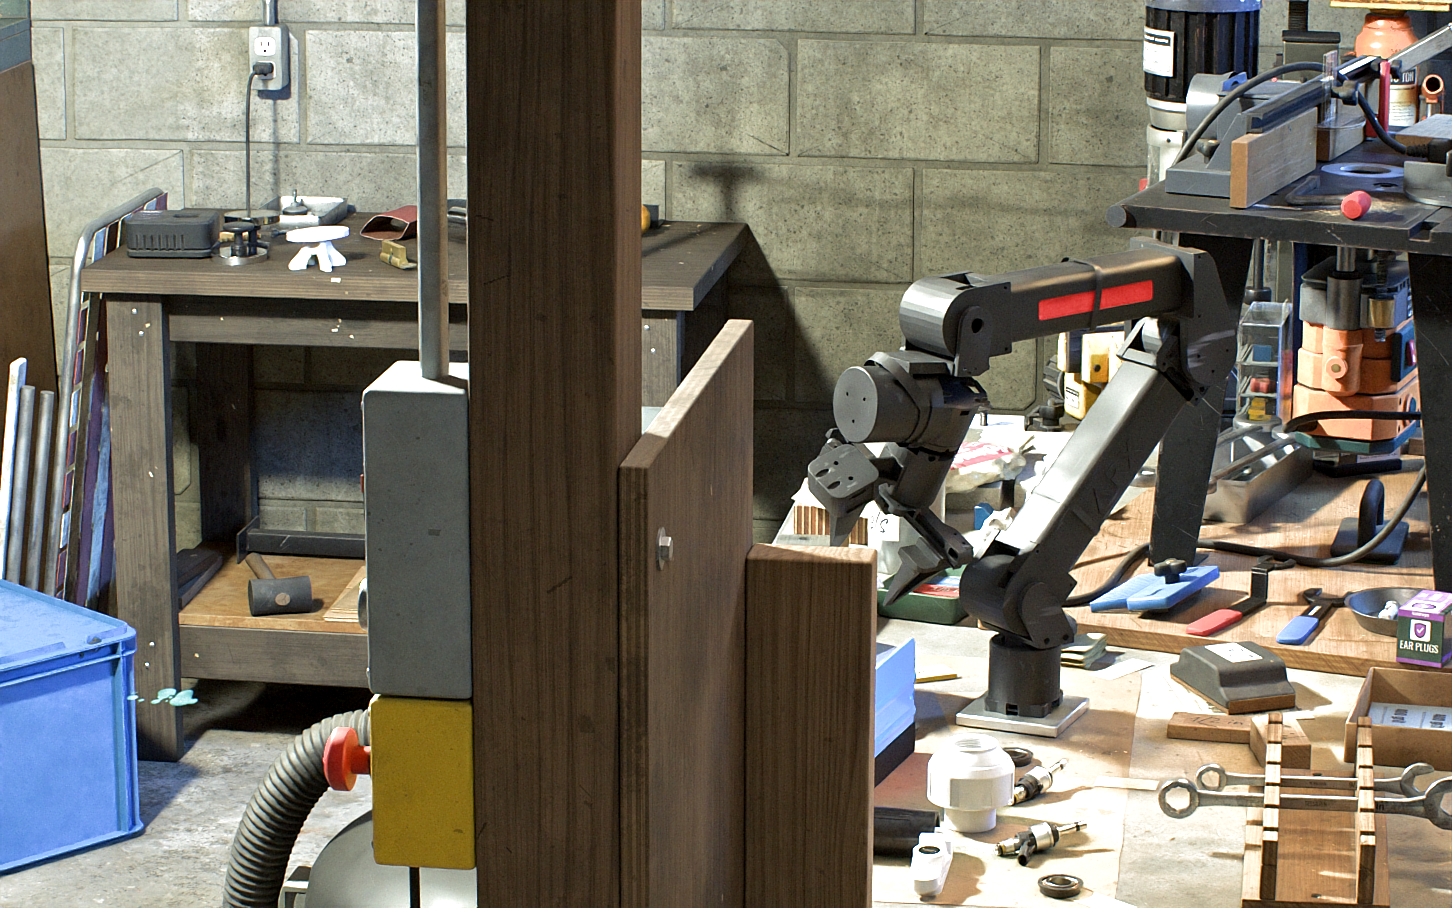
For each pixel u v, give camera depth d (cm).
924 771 306.4
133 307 575.6
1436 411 347.3
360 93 615.9
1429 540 369.7
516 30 215.8
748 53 604.9
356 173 619.3
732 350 252.9
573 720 225.5
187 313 578.6
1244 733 313.2
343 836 388.5
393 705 227.2
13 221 612.2
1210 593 351.2
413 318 573.5
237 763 593.4
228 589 604.6
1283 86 375.8
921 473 308.7
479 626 225.0
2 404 607.2
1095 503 316.3
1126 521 376.6
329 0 613.0
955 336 303.7
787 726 265.1
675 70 607.4
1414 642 328.4
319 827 564.5
